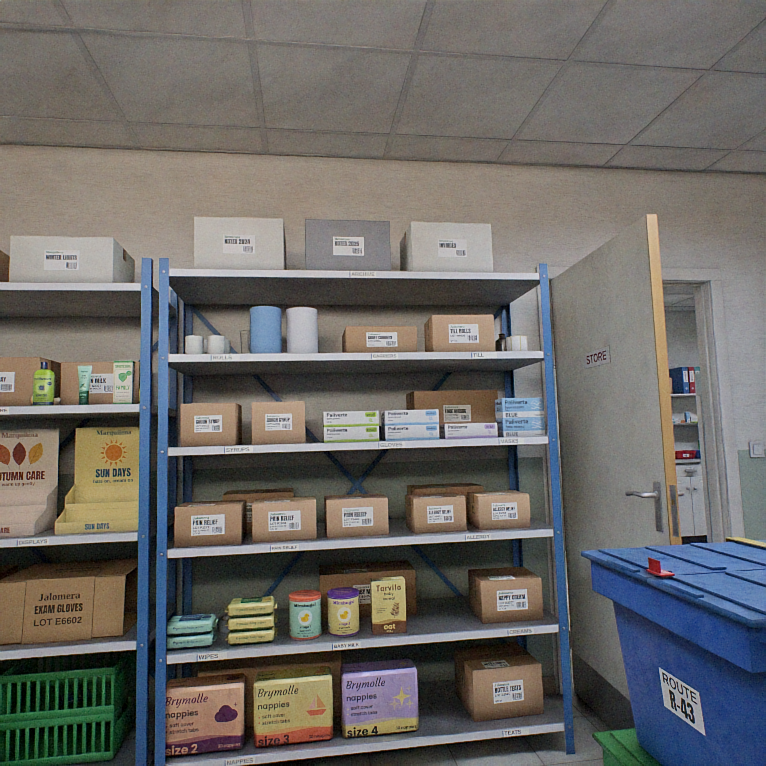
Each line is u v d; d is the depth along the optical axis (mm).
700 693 785
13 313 2565
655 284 2108
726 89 2450
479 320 2495
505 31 2056
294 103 2462
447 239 2513
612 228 3124
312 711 2219
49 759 2093
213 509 2243
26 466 2352
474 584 2494
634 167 3157
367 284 2476
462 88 2389
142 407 2201
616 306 2361
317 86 2347
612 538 2429
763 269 3230
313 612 2262
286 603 2695
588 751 2315
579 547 2747
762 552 982
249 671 2375
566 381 2860
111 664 2418
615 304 2369
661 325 2095
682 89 2441
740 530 3042
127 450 2404
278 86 2339
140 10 1906
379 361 2395
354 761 2292
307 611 2251
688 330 7111
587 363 2622
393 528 2506
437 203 2997
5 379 2318
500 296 2767
